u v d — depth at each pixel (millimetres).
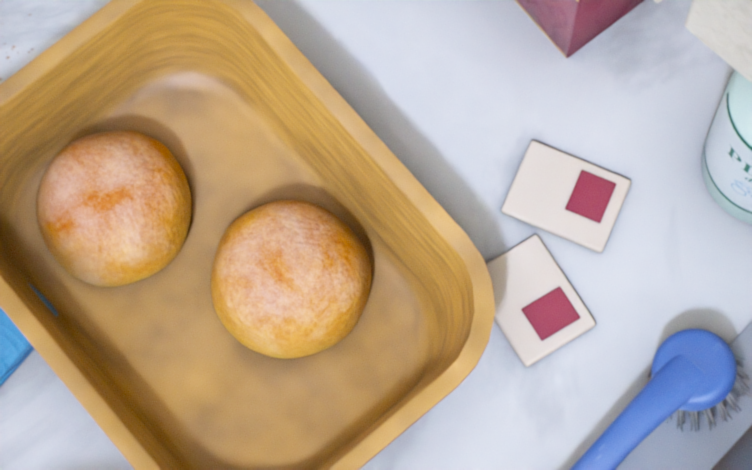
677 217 1161
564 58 1191
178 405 1120
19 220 1151
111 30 1130
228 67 1167
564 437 1122
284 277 1091
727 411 1108
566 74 1188
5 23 1196
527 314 1137
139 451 1051
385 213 1123
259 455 1111
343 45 1193
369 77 1187
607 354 1136
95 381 1079
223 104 1175
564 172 1164
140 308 1137
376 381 1125
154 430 1111
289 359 1128
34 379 1130
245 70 1159
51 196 1112
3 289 1078
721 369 1092
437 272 1112
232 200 1157
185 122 1171
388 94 1184
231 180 1161
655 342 1139
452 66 1189
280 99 1146
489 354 1136
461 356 1068
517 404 1127
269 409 1119
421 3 1202
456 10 1200
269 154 1166
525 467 1116
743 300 1146
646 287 1148
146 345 1130
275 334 1098
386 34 1196
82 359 1096
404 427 1056
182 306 1137
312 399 1121
